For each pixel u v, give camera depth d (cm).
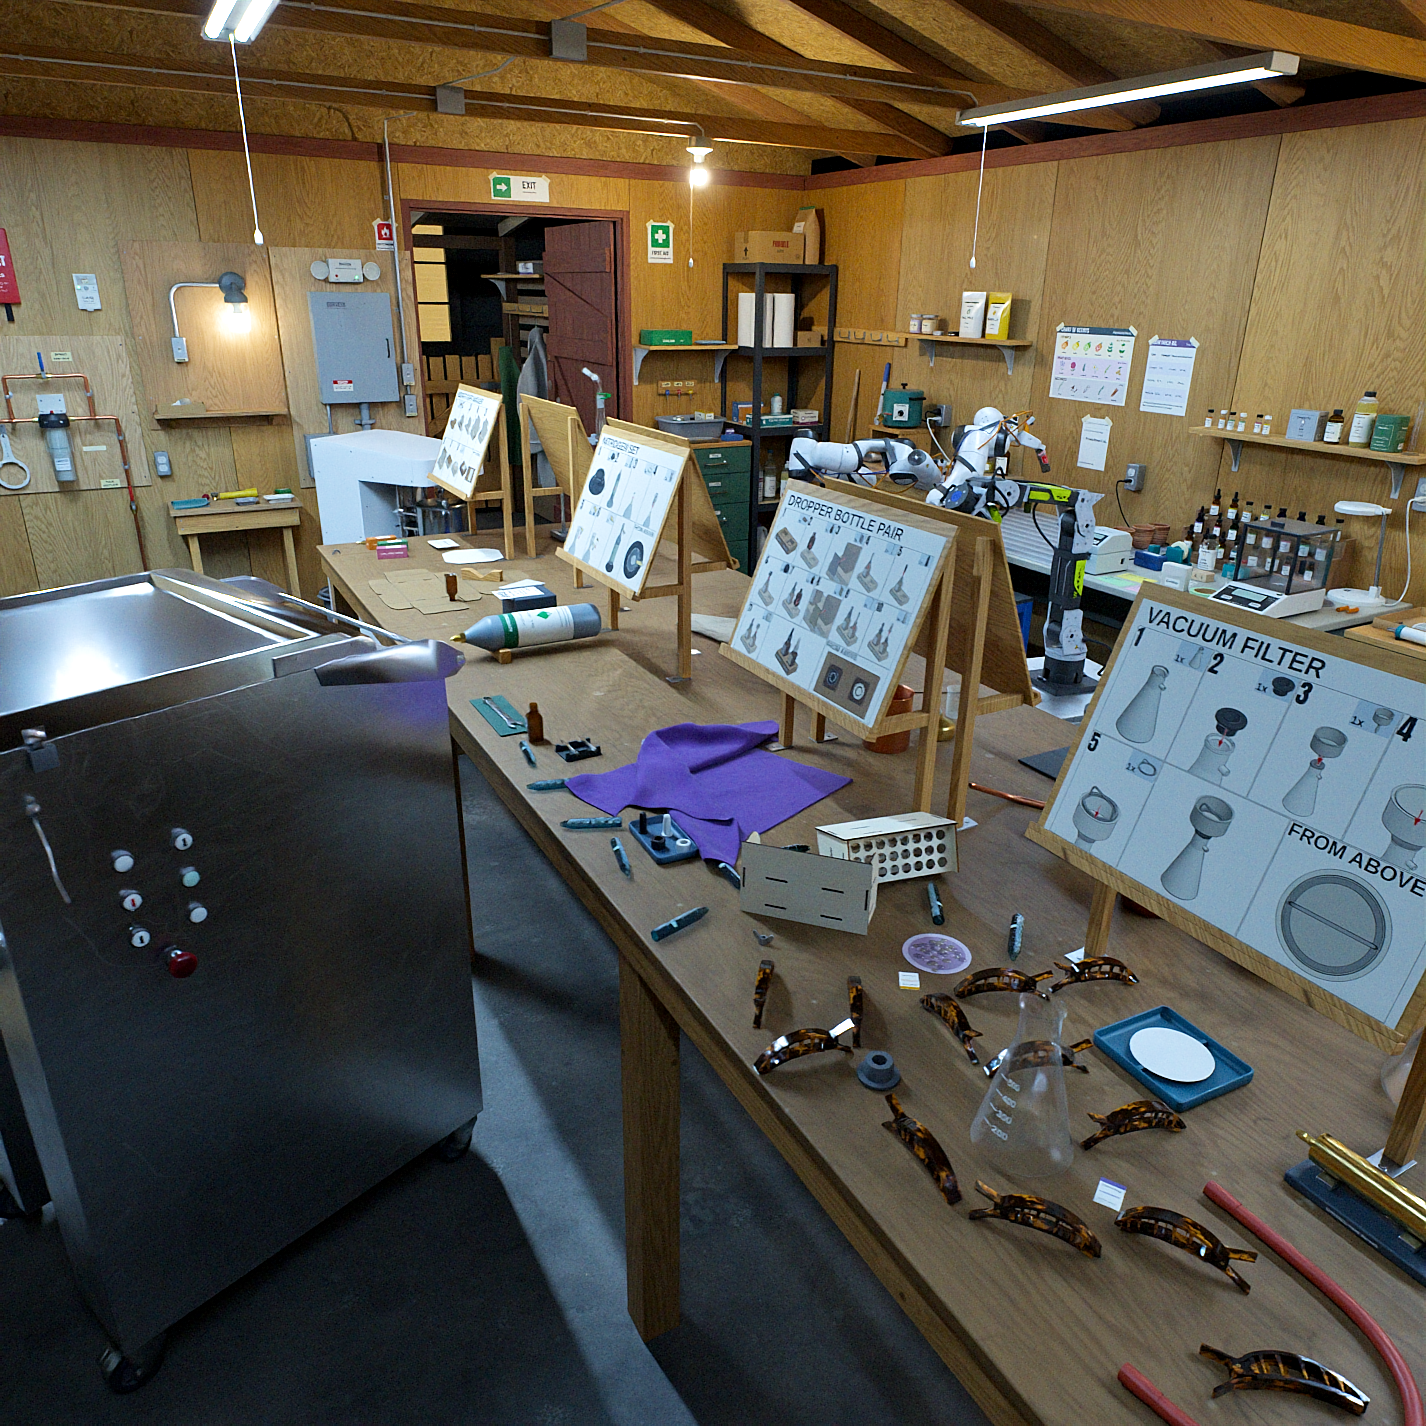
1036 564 389.1
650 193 554.9
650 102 547.9
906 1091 114.0
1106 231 425.3
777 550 181.3
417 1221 202.3
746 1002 127.8
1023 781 187.1
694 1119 228.4
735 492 591.6
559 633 247.0
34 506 466.6
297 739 160.5
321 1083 180.7
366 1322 182.4
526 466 322.9
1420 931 91.5
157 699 142.9
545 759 192.4
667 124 440.4
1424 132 319.4
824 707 160.9
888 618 155.0
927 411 518.3
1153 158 401.2
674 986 132.6
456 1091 207.2
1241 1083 115.0
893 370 555.9
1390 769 96.0
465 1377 173.5
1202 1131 109.2
